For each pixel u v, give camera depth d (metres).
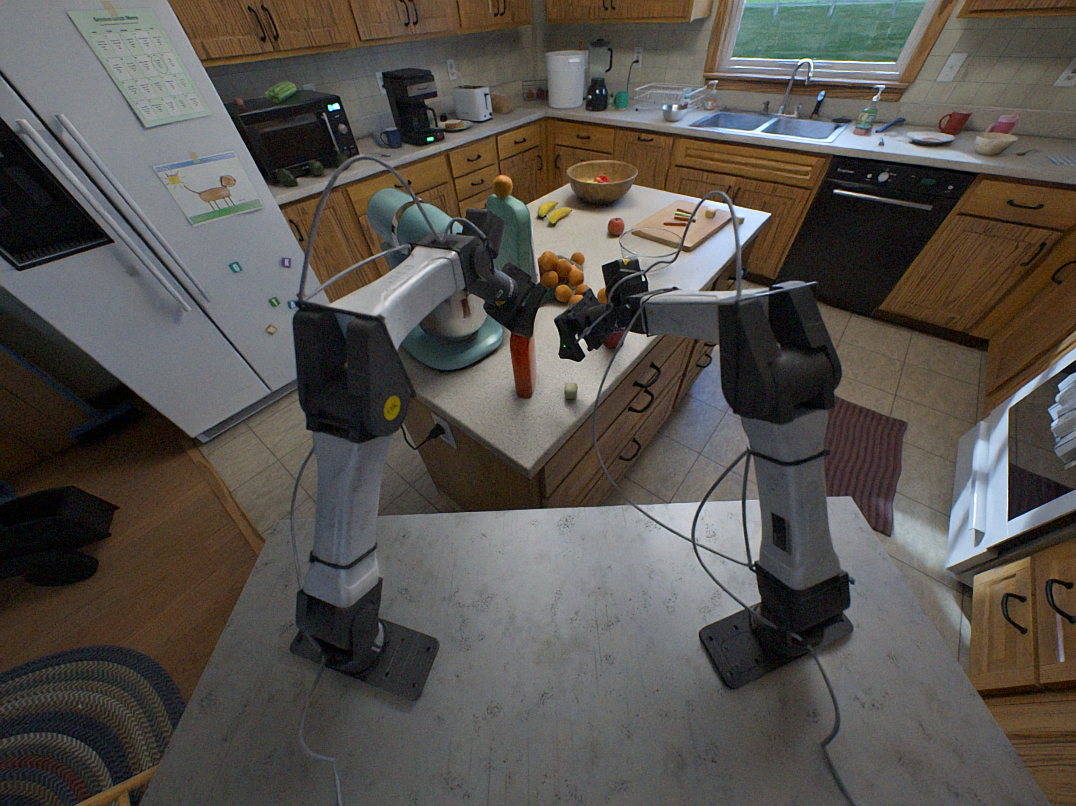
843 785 0.412
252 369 2.015
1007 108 1.989
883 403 1.980
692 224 1.405
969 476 1.535
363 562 0.432
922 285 2.155
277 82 2.134
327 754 0.450
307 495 1.751
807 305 0.374
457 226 0.748
